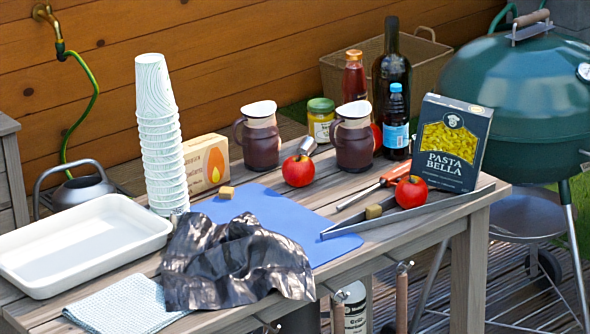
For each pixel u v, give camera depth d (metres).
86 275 2.121
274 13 4.716
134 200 2.410
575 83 2.791
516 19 2.858
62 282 2.088
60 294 2.100
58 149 4.293
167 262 2.154
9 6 3.982
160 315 2.013
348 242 2.218
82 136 4.339
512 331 3.404
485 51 2.900
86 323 2.000
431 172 2.371
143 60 2.197
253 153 2.482
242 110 2.471
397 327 2.314
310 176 2.417
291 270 2.130
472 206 2.353
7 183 3.540
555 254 3.775
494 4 5.541
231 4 4.565
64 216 2.290
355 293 2.724
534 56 2.836
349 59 2.582
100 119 4.363
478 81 2.835
